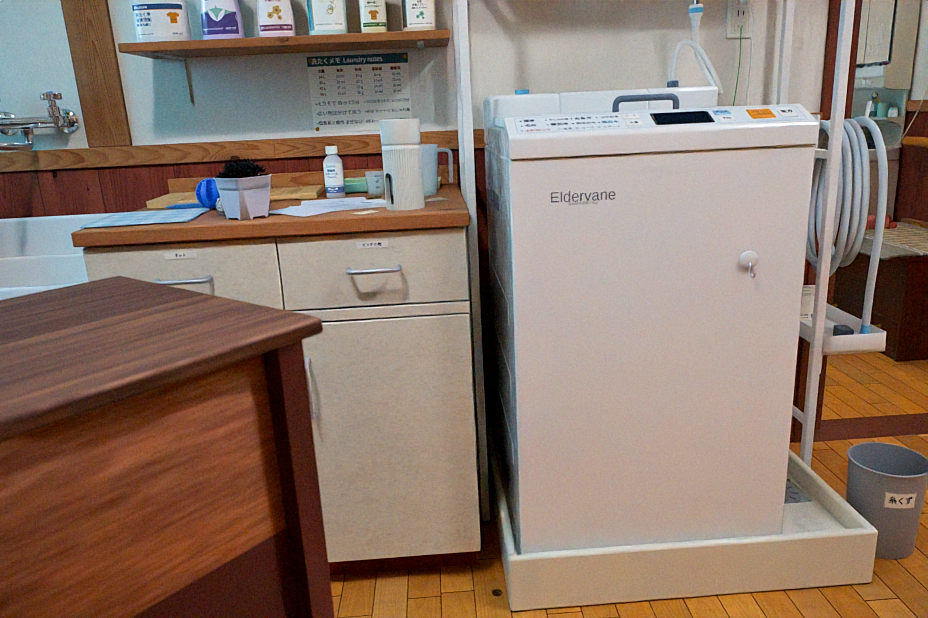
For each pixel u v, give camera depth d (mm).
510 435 1604
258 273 1420
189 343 690
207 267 1410
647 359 1417
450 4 1829
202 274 1413
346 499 1569
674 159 1311
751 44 1815
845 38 1583
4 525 580
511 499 1689
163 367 628
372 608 1569
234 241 1400
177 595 716
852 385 2636
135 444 659
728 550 1522
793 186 1338
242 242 1401
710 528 1534
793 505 1731
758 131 1302
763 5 1875
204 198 1584
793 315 1410
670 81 1780
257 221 1394
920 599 1516
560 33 1864
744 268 1377
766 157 1320
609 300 1378
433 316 1467
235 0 1671
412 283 1444
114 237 1373
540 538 1515
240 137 1887
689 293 1384
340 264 1425
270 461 786
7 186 1879
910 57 3269
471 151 1602
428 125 1908
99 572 649
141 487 670
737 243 1362
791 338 1423
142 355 661
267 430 777
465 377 1507
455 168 1920
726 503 1519
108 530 650
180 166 1891
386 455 1546
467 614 1536
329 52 1843
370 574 1685
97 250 1388
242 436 752
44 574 611
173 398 683
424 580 1654
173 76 1836
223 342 689
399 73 1865
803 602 1524
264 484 783
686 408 1452
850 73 1979
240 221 1405
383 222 1396
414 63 1863
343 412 1512
